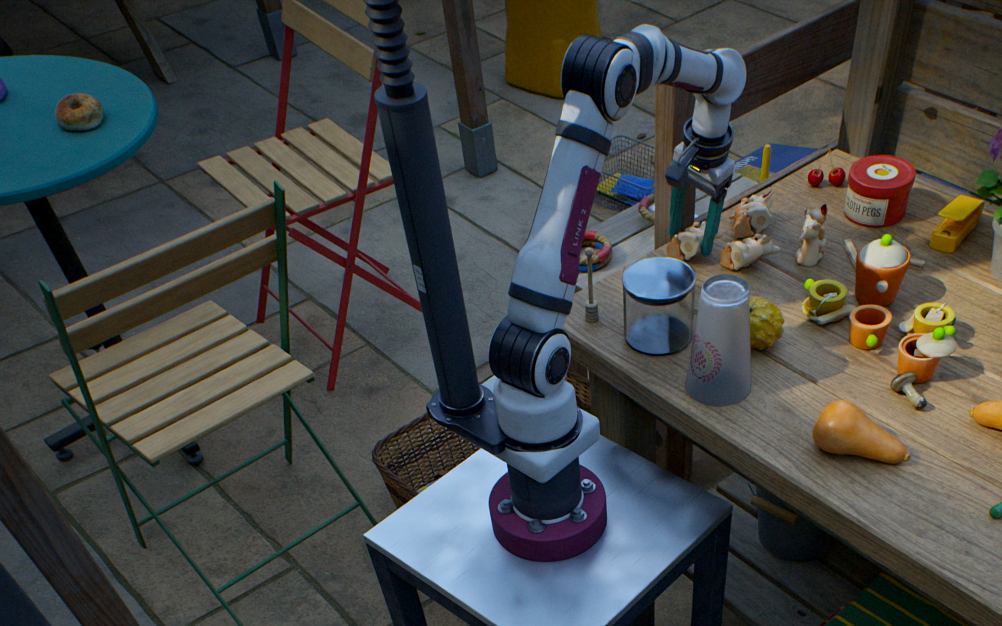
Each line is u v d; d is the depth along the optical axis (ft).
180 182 10.965
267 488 7.916
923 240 5.054
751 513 6.451
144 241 10.245
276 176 7.912
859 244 5.058
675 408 4.347
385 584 4.901
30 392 8.743
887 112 5.714
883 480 3.978
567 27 11.526
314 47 13.042
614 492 4.805
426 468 7.450
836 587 5.966
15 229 10.401
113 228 10.409
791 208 5.299
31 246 10.212
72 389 6.342
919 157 5.761
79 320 9.401
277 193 5.360
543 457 4.082
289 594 7.199
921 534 3.783
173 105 12.090
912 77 5.543
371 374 8.811
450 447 7.501
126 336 9.229
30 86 6.929
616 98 3.534
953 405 4.250
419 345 9.068
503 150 11.288
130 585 7.318
